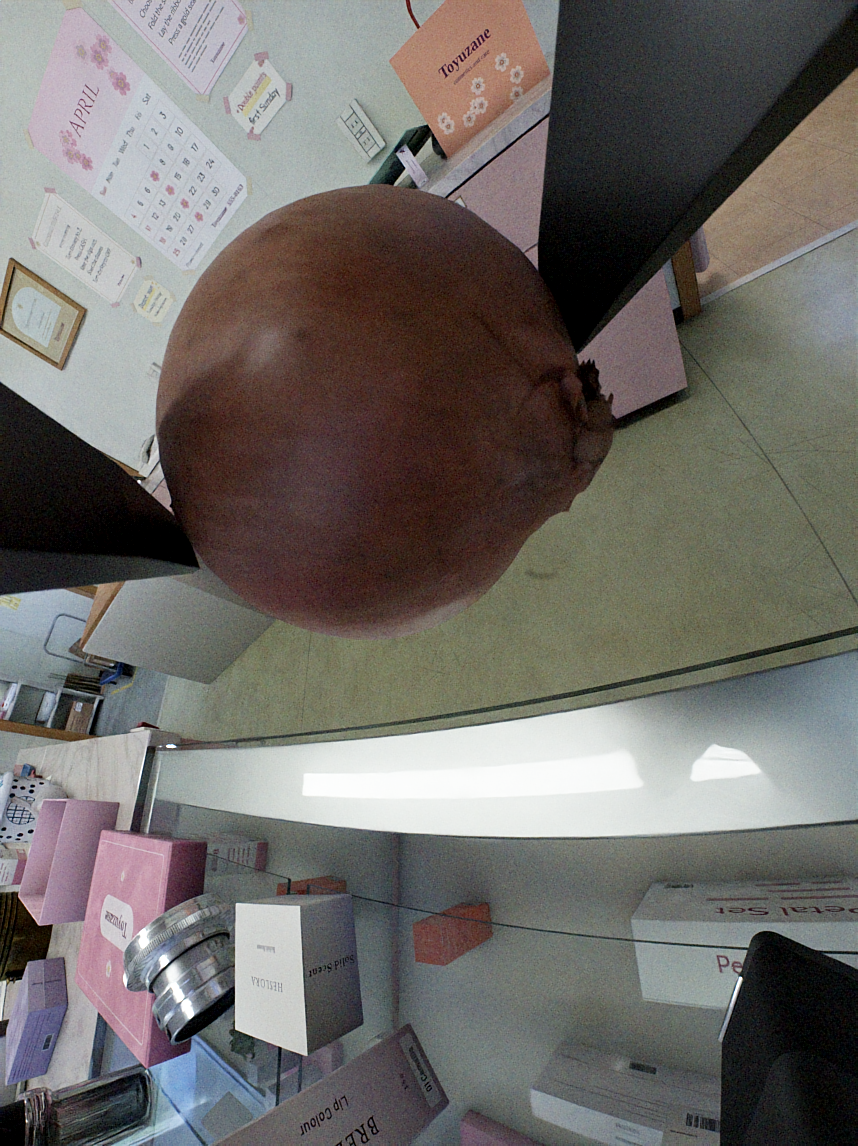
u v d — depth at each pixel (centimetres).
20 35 54.9
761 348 98.6
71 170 78.3
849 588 68.6
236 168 83.6
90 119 70.1
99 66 62.2
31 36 55.5
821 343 87.7
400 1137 8.0
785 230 105.5
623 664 94.4
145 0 54.4
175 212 90.8
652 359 94.8
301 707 167.6
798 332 92.8
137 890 21.5
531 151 58.1
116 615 172.3
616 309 5.4
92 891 26.2
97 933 23.2
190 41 61.2
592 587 107.7
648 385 102.0
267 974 12.6
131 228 92.8
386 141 80.8
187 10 56.8
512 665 114.2
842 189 96.4
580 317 5.8
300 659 181.6
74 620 348.6
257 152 81.1
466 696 119.7
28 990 26.8
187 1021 12.6
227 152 80.4
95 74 63.2
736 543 87.0
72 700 410.4
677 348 91.4
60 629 370.5
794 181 109.2
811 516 77.7
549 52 63.7
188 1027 13.8
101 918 23.6
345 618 5.1
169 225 93.5
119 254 98.2
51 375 130.7
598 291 5.2
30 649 390.2
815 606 71.8
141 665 202.8
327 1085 8.3
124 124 72.2
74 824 30.9
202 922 15.8
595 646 100.8
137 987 14.3
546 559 120.8
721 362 105.6
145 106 69.9
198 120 73.9
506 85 56.8
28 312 108.7
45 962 30.0
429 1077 9.8
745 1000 6.0
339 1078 8.6
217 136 77.2
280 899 15.3
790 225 104.8
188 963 14.3
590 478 5.1
